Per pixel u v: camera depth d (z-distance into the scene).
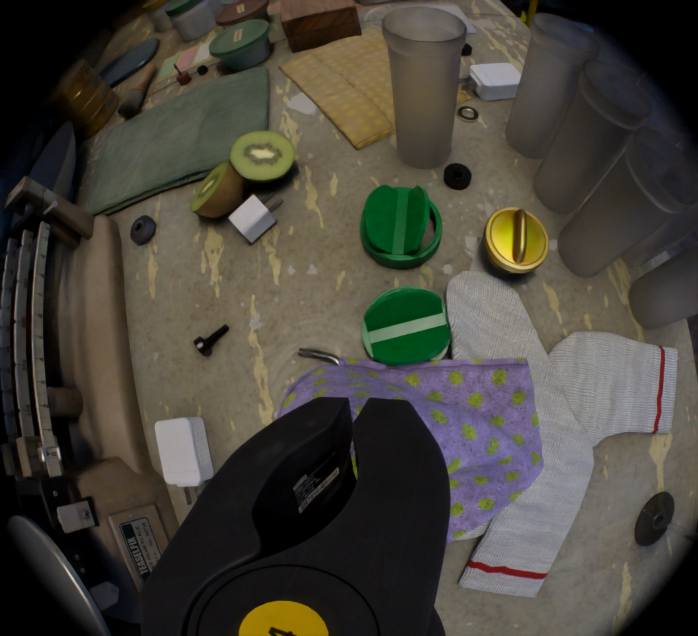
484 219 0.289
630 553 0.217
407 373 0.257
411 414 0.123
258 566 0.066
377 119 0.311
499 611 0.232
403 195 0.280
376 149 0.314
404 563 0.065
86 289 0.317
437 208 0.296
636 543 0.218
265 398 0.292
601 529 0.230
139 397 0.310
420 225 0.252
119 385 0.293
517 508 0.234
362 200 0.307
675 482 0.220
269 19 0.386
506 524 0.234
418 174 0.304
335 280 0.298
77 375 0.303
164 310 0.319
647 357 0.240
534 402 0.234
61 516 0.171
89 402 0.295
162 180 0.338
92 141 0.399
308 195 0.315
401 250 0.273
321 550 0.070
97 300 0.311
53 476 0.195
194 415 0.299
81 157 0.397
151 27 0.462
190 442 0.268
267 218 0.298
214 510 0.081
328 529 0.075
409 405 0.132
